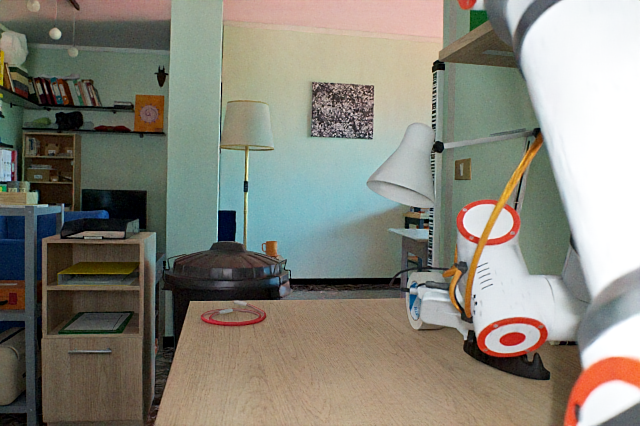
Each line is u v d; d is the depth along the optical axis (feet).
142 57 21.681
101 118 21.458
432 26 17.888
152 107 21.664
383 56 18.864
